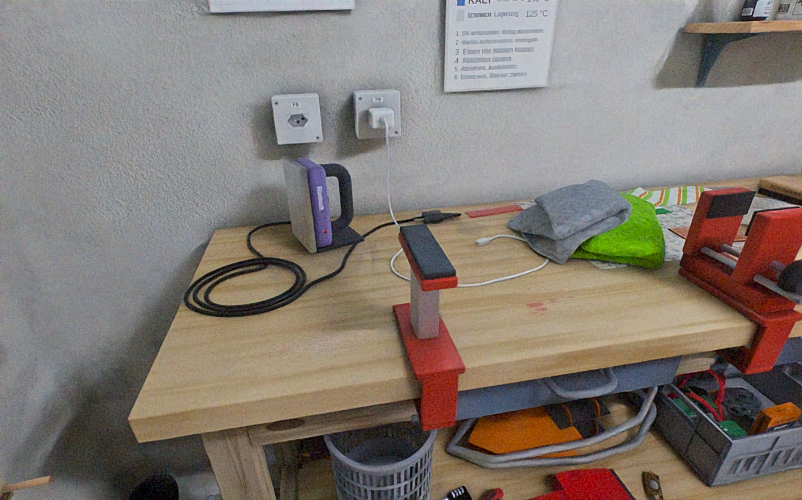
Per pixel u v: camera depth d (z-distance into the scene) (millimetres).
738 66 939
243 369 503
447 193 949
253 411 468
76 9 683
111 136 775
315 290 656
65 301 901
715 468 1002
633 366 641
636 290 628
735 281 574
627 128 952
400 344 535
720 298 596
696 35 886
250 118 806
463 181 946
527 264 708
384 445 1112
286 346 539
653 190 1006
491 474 1075
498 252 749
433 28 793
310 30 753
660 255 665
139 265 900
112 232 852
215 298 644
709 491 1019
